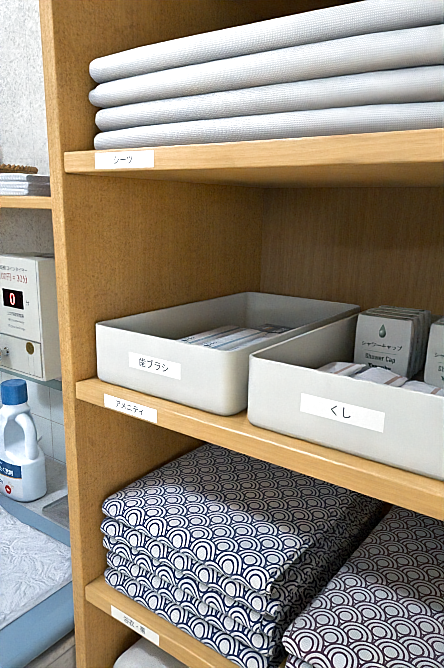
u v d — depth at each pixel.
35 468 1.088
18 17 1.119
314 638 0.496
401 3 0.353
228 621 0.549
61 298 0.574
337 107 0.395
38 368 1.113
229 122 0.444
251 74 0.421
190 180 0.640
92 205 0.574
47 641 0.728
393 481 0.392
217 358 0.486
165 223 0.670
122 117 0.514
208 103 0.453
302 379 0.438
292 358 0.538
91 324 0.598
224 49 0.434
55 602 0.785
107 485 0.659
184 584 0.573
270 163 0.402
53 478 1.196
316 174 0.478
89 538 0.649
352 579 0.575
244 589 0.528
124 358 0.560
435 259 0.709
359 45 0.368
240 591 0.529
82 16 0.529
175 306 0.689
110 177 0.588
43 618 0.755
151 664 0.678
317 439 0.440
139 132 0.501
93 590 0.647
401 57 0.356
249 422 0.490
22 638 0.722
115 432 0.656
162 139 0.486
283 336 0.553
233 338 0.637
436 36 0.339
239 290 0.829
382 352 0.600
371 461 0.419
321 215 0.791
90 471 0.633
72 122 0.538
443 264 0.705
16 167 1.052
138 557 0.613
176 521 0.591
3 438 1.080
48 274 1.079
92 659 0.688
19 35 1.128
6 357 1.176
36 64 1.114
